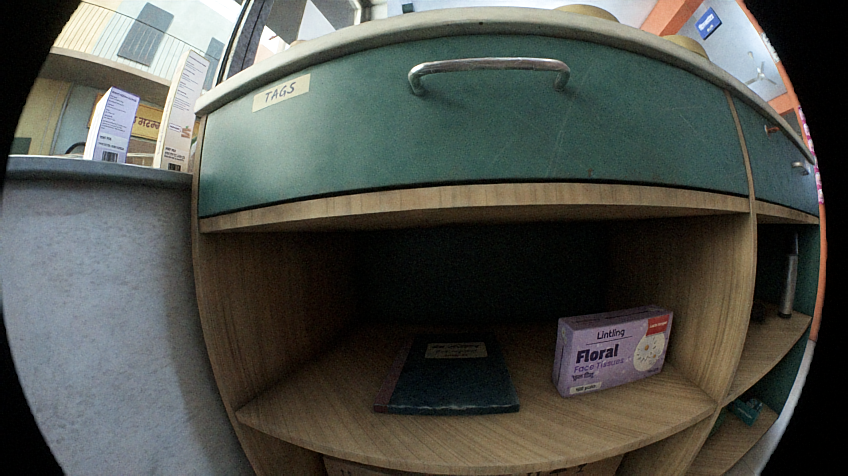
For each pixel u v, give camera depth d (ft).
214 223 0.890
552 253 2.169
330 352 1.828
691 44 0.369
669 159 0.522
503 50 0.617
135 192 0.677
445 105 0.667
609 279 1.984
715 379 0.535
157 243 0.813
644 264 1.409
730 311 0.537
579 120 0.589
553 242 2.162
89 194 0.433
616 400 0.882
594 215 1.057
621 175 0.572
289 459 1.243
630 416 0.732
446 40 0.650
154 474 0.437
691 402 0.588
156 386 0.682
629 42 0.479
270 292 1.386
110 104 0.438
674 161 0.517
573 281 2.136
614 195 0.593
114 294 0.566
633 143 0.553
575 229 2.109
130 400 0.513
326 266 2.026
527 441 0.802
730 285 0.557
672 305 1.049
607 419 0.779
